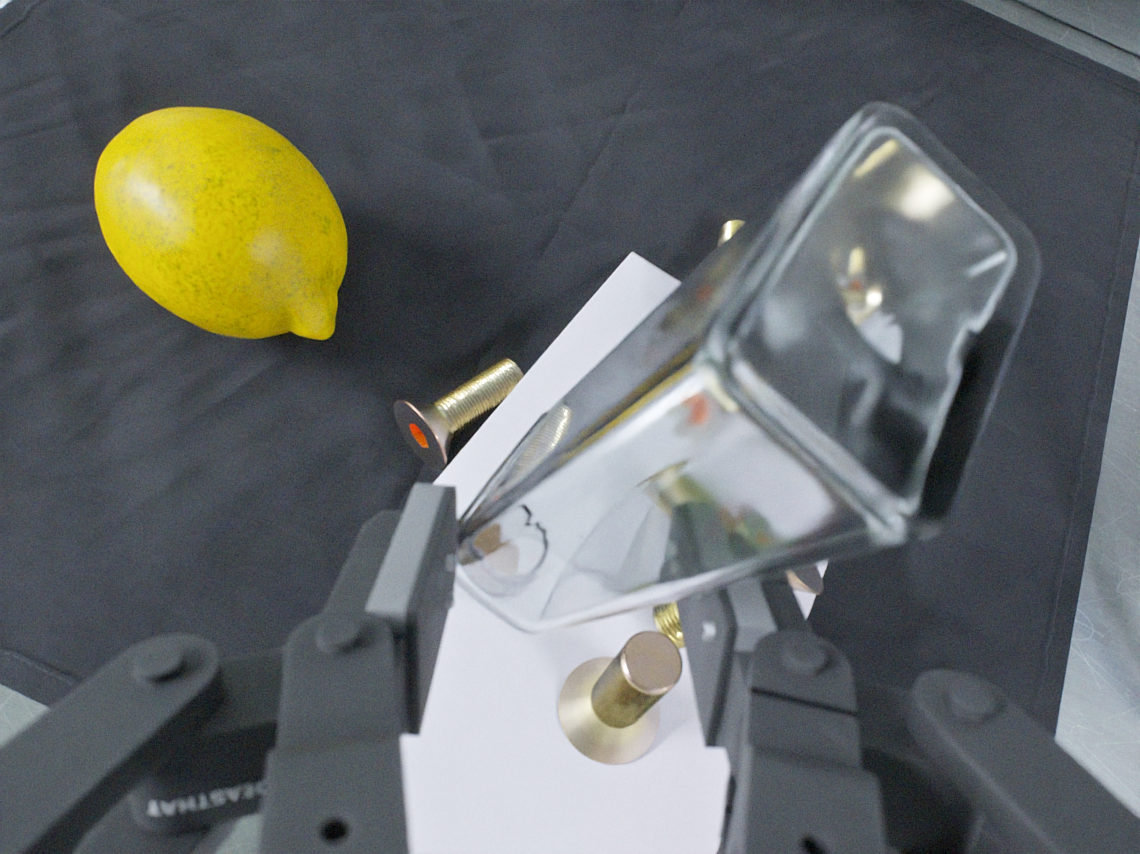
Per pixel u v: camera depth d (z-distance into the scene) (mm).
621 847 208
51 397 286
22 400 284
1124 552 332
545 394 286
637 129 373
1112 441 351
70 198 316
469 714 218
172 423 289
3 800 69
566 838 207
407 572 107
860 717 93
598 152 364
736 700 100
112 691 82
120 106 335
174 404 292
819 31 417
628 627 243
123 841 87
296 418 297
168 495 280
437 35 376
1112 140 421
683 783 220
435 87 364
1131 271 389
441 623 124
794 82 401
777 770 73
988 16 442
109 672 84
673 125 378
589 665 230
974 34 435
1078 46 446
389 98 358
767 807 69
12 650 255
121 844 87
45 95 331
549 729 221
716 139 379
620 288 330
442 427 279
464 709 218
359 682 86
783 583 118
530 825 207
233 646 265
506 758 215
